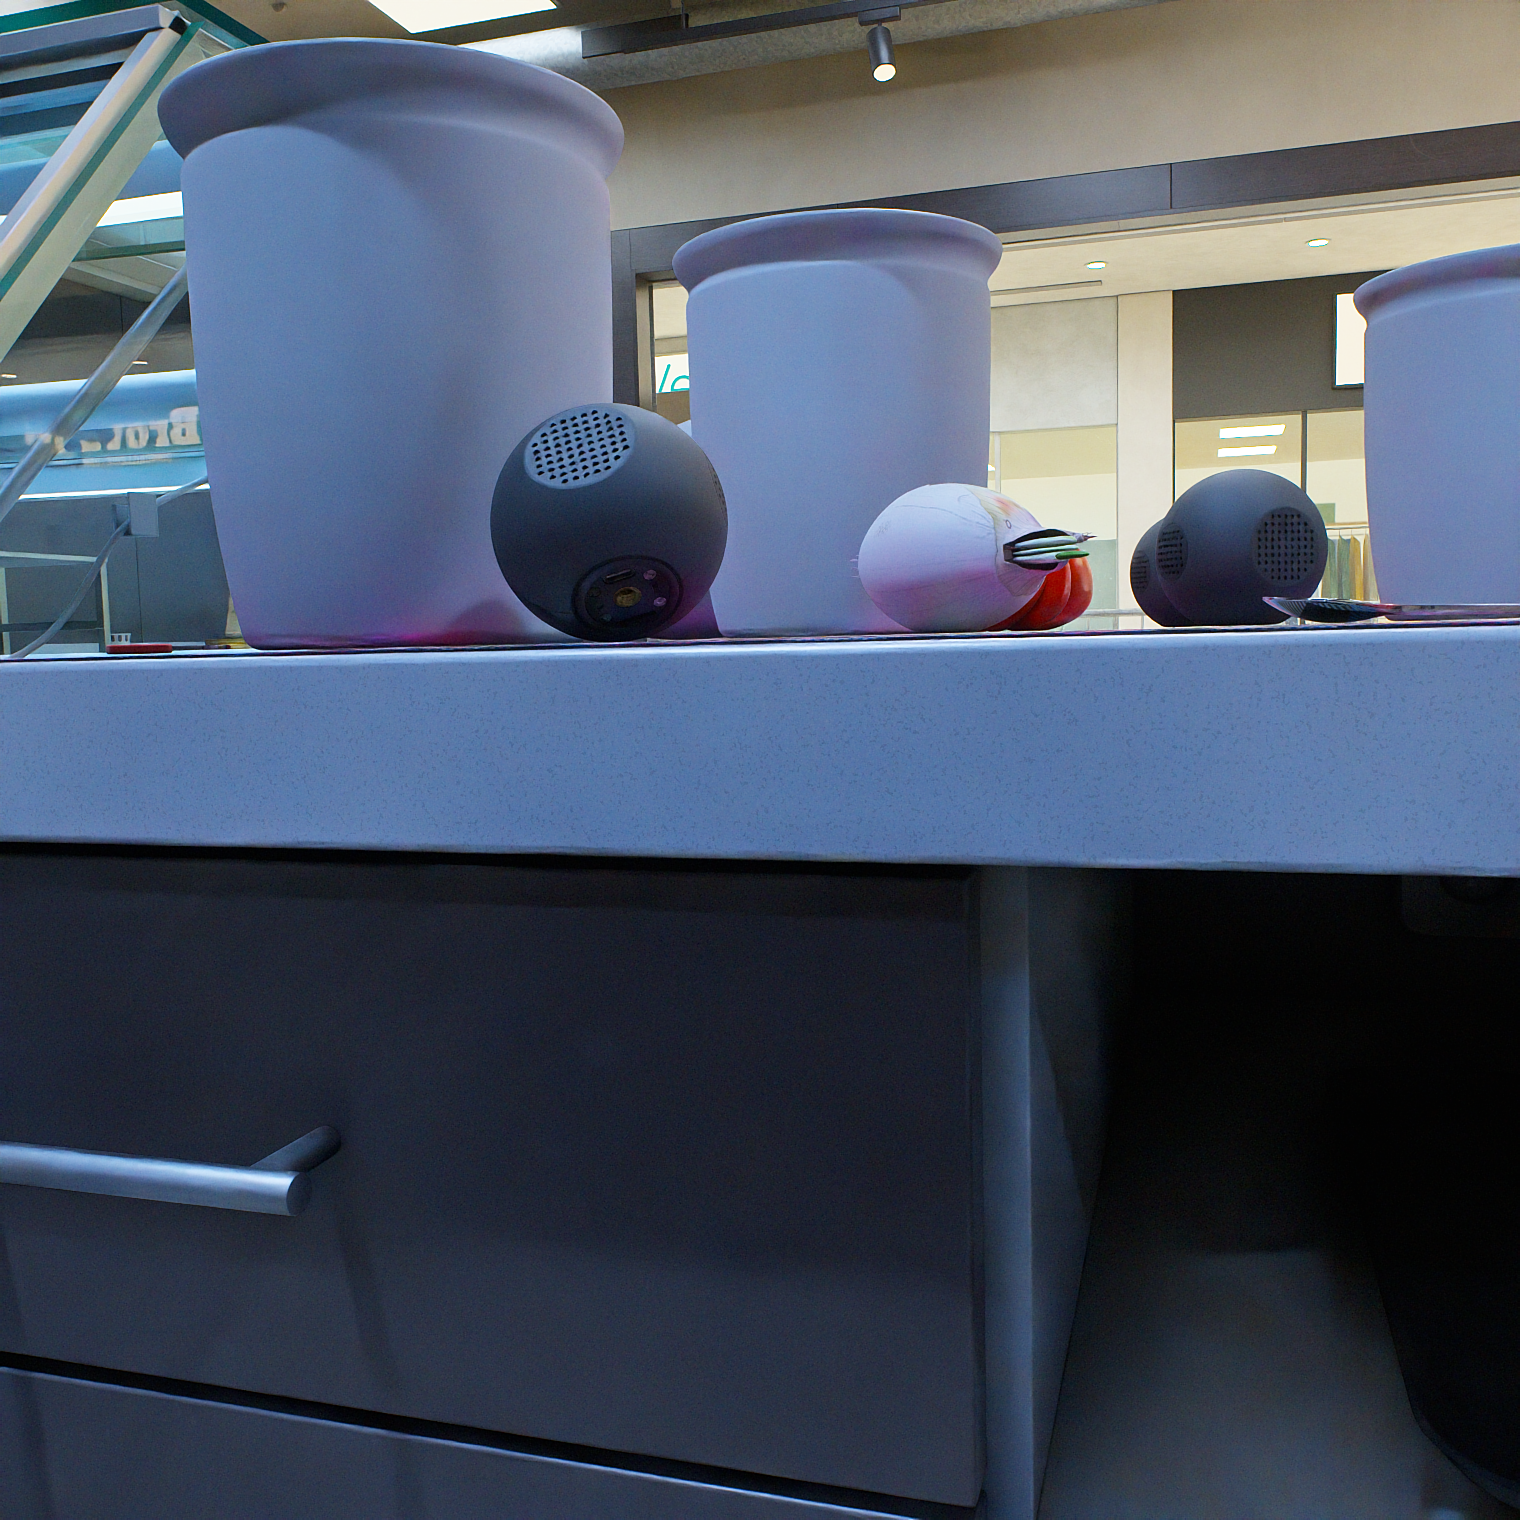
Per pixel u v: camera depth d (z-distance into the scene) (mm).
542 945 371
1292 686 287
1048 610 835
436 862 384
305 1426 409
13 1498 445
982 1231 358
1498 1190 565
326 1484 408
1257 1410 418
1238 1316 475
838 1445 359
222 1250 412
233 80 423
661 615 398
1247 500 559
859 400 604
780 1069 354
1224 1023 826
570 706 336
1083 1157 518
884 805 315
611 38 4943
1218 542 560
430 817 351
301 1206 359
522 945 373
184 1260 416
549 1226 378
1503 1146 612
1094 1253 526
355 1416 409
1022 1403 365
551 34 5035
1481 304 688
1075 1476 388
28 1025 426
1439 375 705
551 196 450
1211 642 292
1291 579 562
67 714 381
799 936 350
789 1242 358
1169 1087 714
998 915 355
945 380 617
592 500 374
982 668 306
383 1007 388
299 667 358
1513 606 392
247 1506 418
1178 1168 607
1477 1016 827
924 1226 347
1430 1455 393
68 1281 431
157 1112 414
